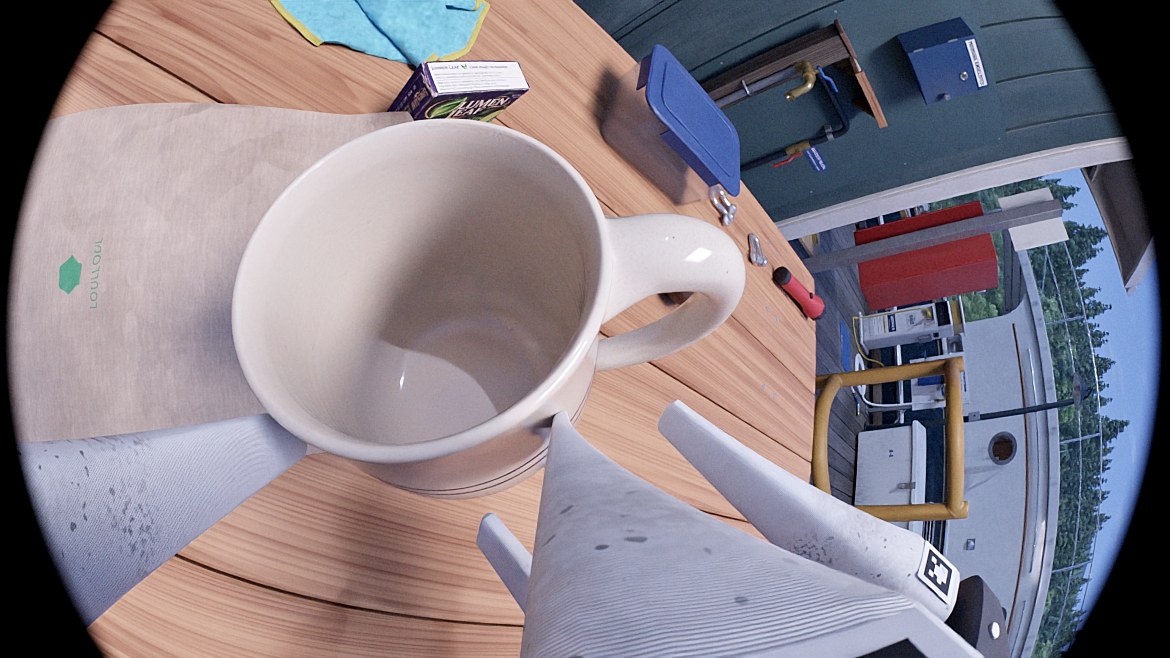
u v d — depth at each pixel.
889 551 0.099
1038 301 3.214
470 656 0.276
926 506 1.529
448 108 0.276
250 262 0.089
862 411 3.967
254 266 0.090
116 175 0.156
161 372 0.178
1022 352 3.276
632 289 0.099
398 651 0.242
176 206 0.190
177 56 0.179
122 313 0.162
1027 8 0.603
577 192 0.103
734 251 0.105
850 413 3.617
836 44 1.033
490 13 0.385
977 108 1.094
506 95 0.299
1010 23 0.709
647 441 0.445
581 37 0.480
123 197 0.161
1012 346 3.394
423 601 0.264
